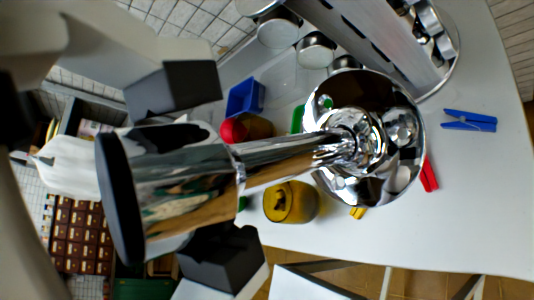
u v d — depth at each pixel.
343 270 1.250
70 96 1.011
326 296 0.434
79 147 0.958
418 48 0.261
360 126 0.111
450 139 0.293
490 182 0.239
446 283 0.832
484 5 0.273
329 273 1.313
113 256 2.415
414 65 0.290
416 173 0.099
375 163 0.113
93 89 1.038
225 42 0.691
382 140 0.109
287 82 0.615
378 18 0.228
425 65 0.287
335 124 0.115
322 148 0.092
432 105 0.323
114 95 1.090
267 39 0.263
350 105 0.119
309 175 0.485
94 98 1.075
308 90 0.546
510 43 0.501
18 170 2.198
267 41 0.266
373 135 0.110
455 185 0.275
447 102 0.305
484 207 0.238
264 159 0.074
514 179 0.217
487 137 0.253
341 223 0.401
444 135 0.301
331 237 0.408
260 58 0.700
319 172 0.140
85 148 0.970
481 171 0.251
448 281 0.828
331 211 0.423
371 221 0.359
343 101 0.122
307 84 0.554
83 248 2.278
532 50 0.507
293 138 0.087
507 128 0.234
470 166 0.264
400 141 0.105
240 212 0.640
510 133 0.230
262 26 0.246
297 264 0.589
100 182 0.057
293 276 0.512
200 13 0.585
